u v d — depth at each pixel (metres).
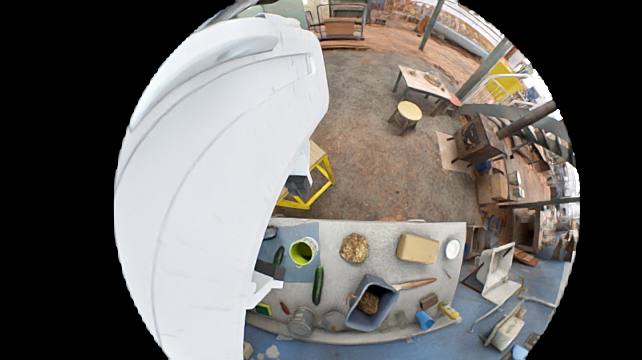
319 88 0.074
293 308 0.525
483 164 1.300
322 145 1.446
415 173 1.437
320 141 1.448
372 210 1.412
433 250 0.480
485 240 1.243
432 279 0.520
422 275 0.537
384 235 0.546
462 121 1.490
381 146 1.450
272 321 0.499
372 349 0.396
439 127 1.479
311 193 1.417
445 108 1.356
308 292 0.531
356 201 1.416
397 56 1.577
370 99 1.488
